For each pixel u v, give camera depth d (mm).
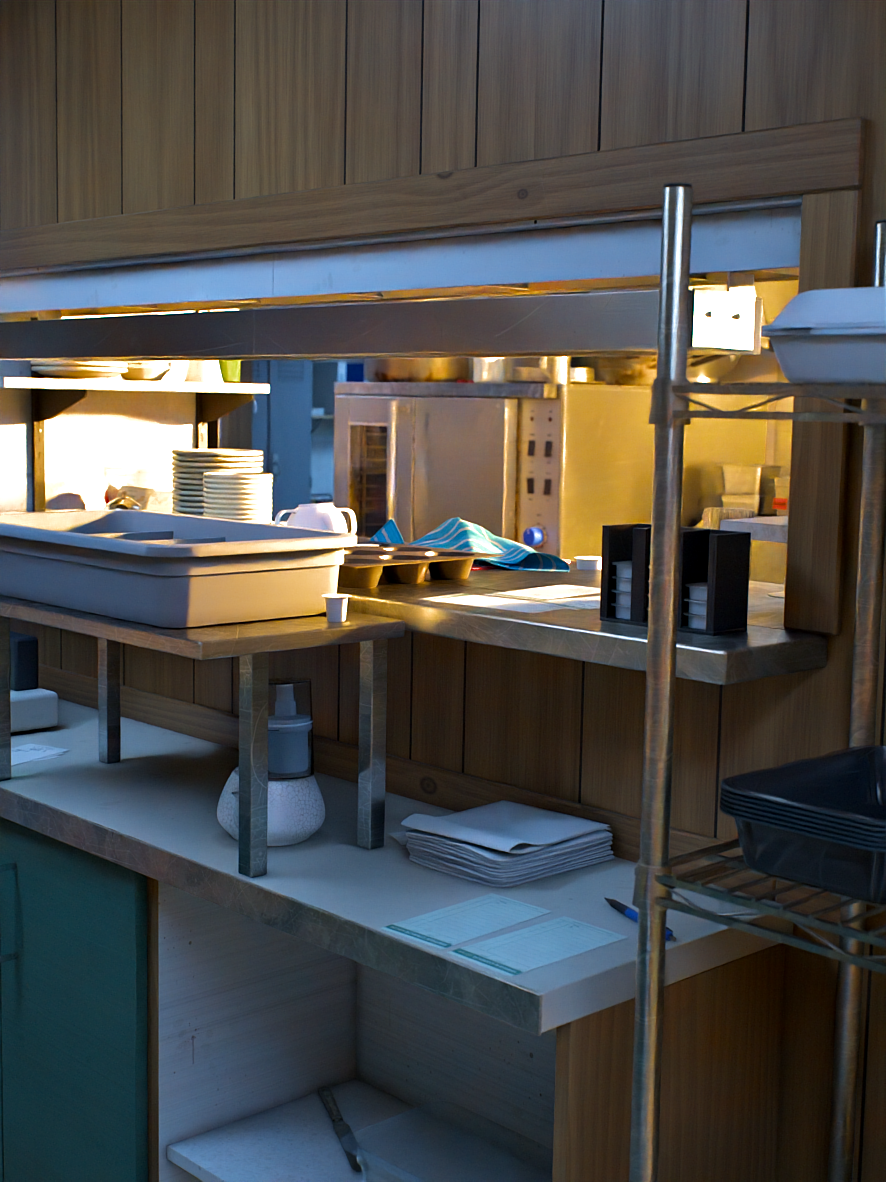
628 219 1842
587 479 4677
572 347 1817
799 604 1676
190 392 3373
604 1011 1508
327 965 2175
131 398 3275
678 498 1352
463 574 2130
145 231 2512
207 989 2038
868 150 1597
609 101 1834
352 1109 2129
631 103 1811
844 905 1300
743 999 1666
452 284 2073
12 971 2219
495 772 2041
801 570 1671
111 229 2583
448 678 2094
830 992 1695
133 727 2571
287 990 2131
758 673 1585
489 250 2020
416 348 2006
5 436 3089
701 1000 1614
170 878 1870
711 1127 1648
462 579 2131
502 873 1752
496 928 1617
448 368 5033
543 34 1900
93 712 2687
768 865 1363
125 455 3279
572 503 4642
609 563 1734
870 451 1572
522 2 1921
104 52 2589
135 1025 1994
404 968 1576
